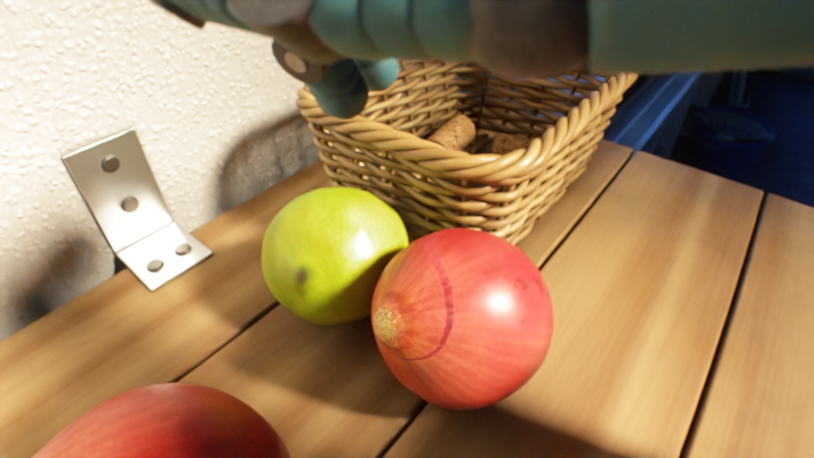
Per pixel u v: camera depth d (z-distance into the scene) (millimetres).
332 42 53
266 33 53
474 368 145
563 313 225
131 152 246
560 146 195
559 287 239
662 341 210
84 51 210
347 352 209
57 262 240
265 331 219
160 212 275
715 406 183
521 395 191
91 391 194
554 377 197
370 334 217
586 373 198
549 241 267
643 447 171
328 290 180
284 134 331
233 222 287
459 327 142
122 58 225
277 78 306
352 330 219
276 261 187
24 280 229
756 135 1498
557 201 299
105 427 107
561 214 288
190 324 223
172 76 249
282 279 186
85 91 217
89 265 255
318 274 178
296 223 185
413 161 200
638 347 208
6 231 214
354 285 181
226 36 265
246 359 207
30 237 224
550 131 197
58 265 241
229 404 128
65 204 231
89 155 229
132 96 237
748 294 231
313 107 225
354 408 187
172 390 124
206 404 122
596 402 187
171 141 265
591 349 208
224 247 268
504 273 151
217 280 247
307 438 177
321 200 189
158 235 275
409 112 319
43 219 225
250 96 295
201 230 282
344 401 190
